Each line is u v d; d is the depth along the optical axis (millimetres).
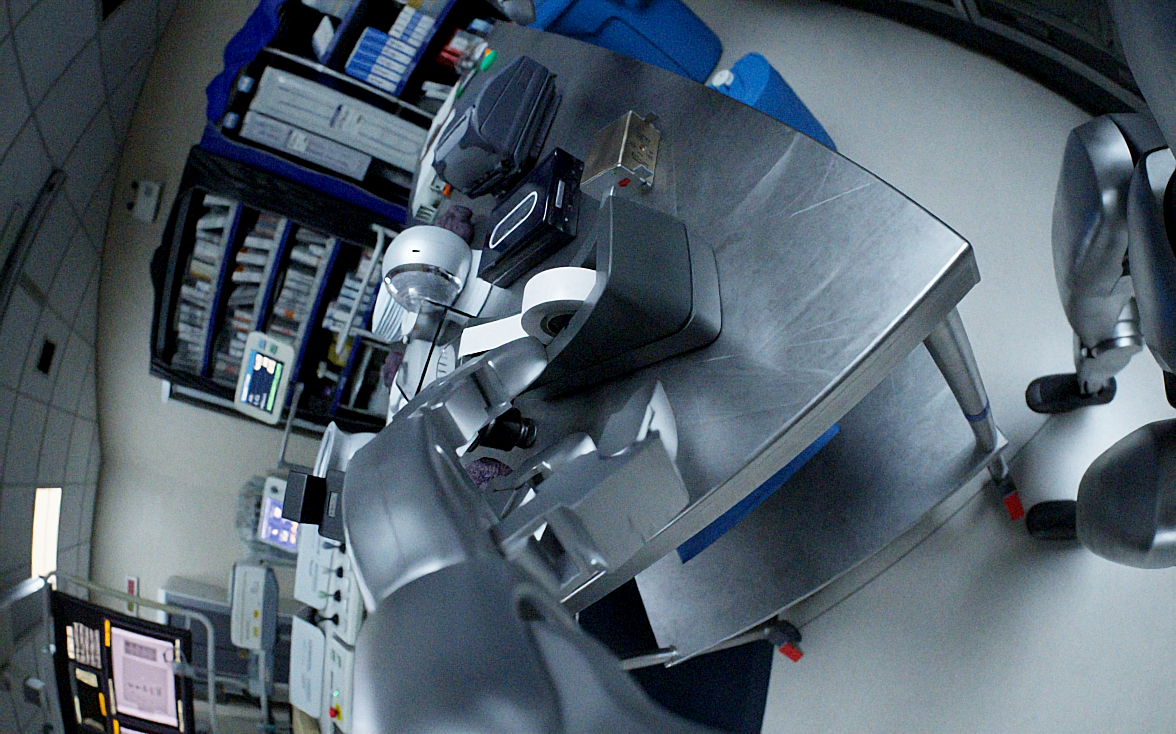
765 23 1468
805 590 533
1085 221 194
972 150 774
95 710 946
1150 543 110
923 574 712
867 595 792
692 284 200
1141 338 266
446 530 103
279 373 1343
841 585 846
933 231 135
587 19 1402
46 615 940
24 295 1244
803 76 1263
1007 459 635
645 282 185
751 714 882
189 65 1859
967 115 783
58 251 1521
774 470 196
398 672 59
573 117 429
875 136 1013
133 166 2014
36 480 1609
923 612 684
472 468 299
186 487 3505
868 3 996
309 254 2400
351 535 106
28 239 1087
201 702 2667
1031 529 549
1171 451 107
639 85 339
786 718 820
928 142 878
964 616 613
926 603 685
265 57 2015
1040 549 532
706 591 655
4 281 983
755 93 914
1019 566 557
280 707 3269
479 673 57
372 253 2582
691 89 279
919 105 902
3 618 733
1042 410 586
